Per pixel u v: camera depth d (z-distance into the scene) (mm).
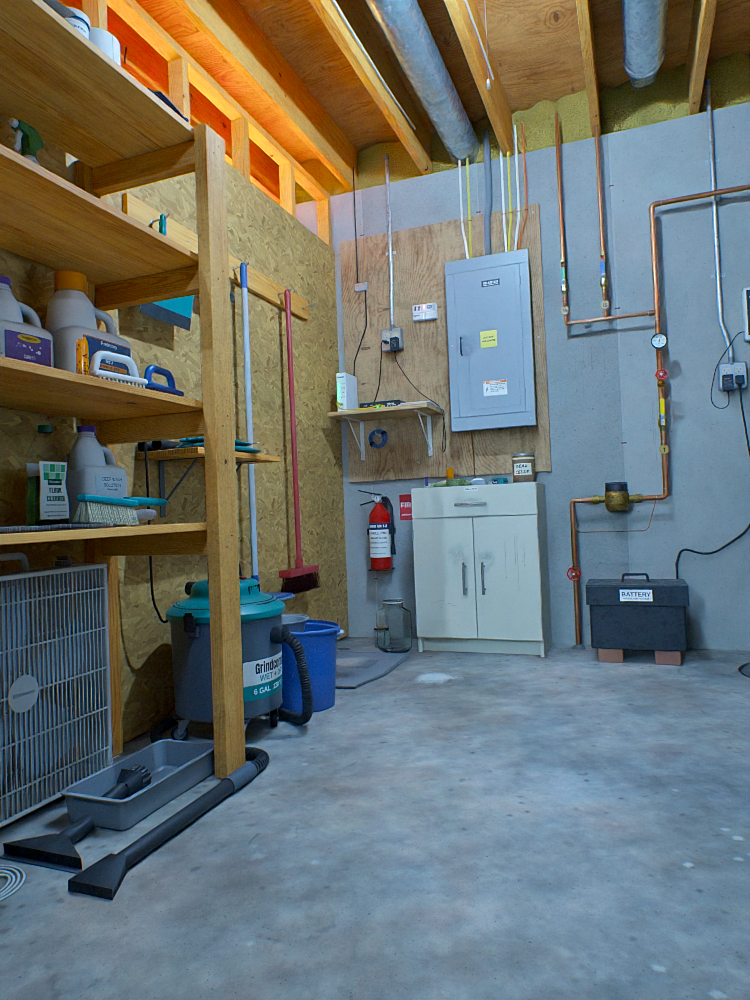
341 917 1092
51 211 1422
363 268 3479
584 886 1153
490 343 3109
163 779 1517
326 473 3338
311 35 2707
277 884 1196
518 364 3062
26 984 963
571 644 3102
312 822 1429
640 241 3014
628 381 3025
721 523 2884
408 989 923
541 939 1017
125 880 1229
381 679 2603
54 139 1738
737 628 2858
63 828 1447
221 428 1723
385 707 2235
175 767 1760
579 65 2959
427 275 3353
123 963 1000
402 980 941
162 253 1672
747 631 2844
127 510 1572
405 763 1739
